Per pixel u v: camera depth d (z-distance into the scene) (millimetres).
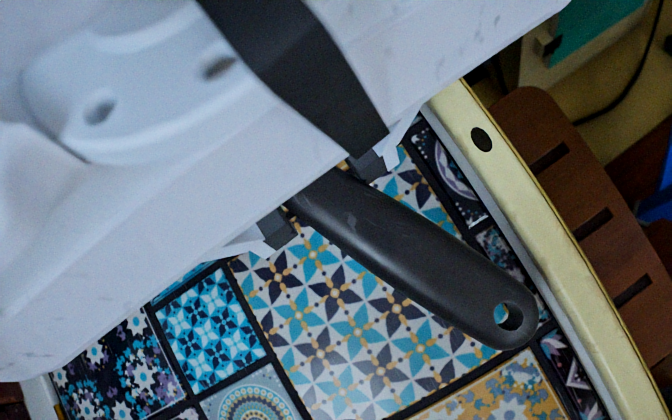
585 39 783
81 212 83
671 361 622
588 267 170
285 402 209
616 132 946
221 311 225
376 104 109
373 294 205
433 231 156
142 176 87
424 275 153
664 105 915
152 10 65
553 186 462
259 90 62
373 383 199
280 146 101
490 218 196
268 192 113
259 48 58
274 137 98
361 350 203
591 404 171
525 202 177
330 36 60
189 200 98
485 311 152
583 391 173
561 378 176
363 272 208
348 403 201
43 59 72
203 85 61
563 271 169
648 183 909
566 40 739
